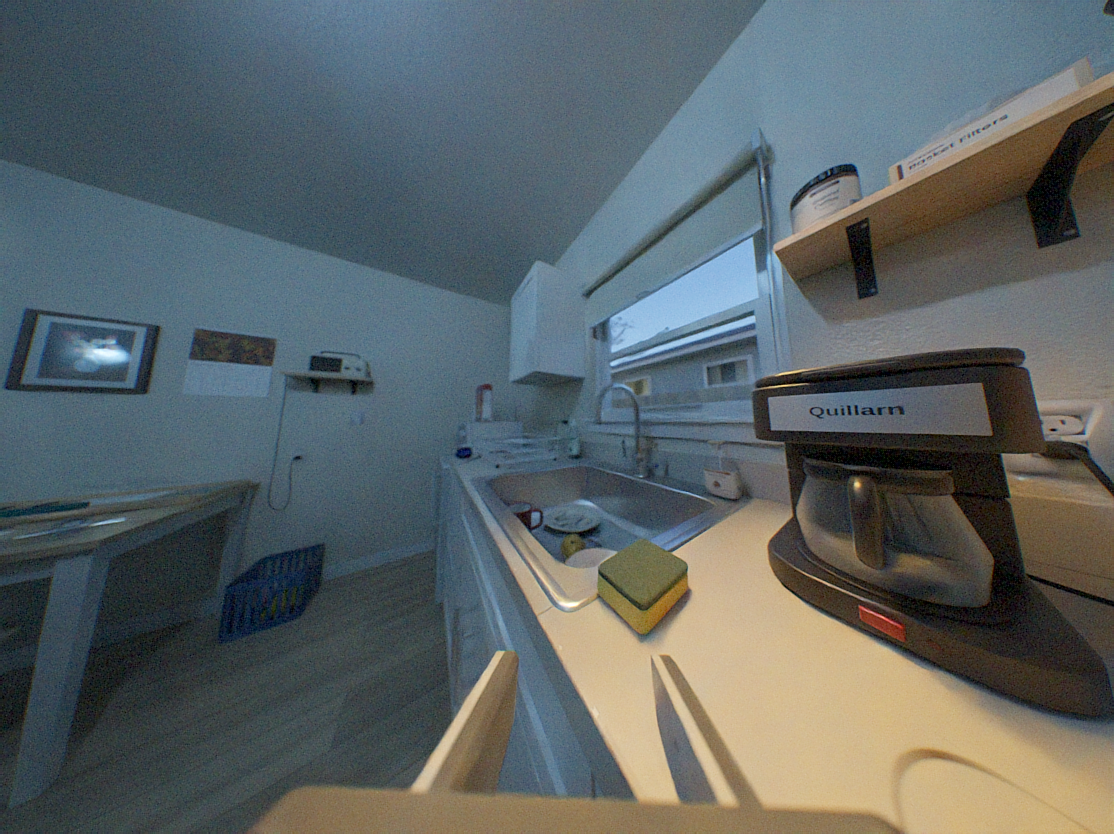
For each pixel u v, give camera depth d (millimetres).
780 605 228
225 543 1140
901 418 187
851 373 210
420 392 1745
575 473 931
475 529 519
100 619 985
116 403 1049
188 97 774
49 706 600
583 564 485
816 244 410
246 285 1301
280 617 1074
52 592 613
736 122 649
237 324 1270
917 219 359
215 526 1171
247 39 658
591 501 879
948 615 177
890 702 149
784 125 556
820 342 485
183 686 824
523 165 987
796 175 532
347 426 1491
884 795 113
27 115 817
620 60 700
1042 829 103
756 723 139
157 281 1138
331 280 1511
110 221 1081
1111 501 272
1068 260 298
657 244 845
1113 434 271
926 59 395
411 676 852
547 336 1092
